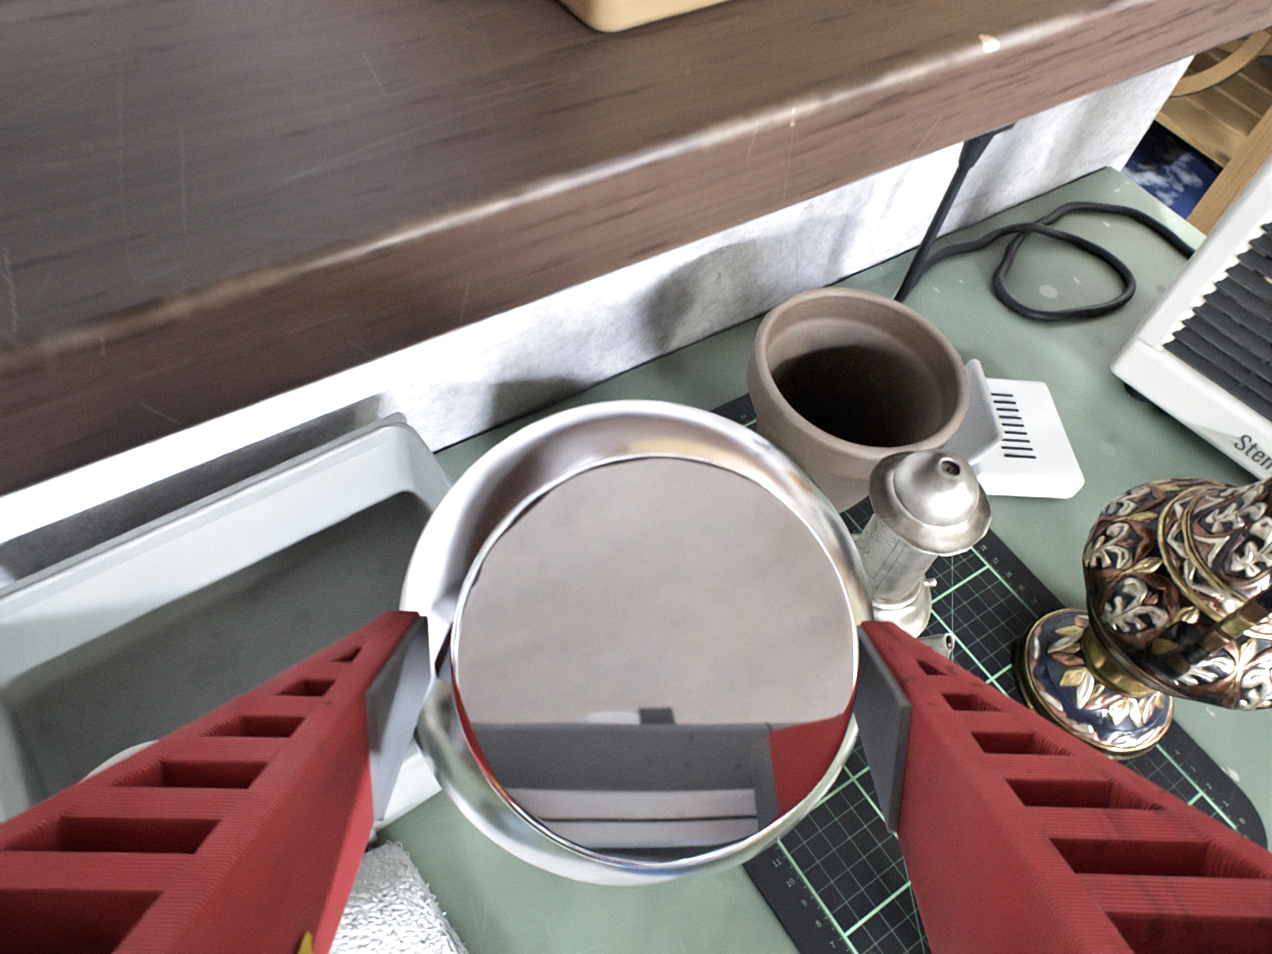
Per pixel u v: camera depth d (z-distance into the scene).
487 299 0.137
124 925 0.062
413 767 0.377
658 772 0.089
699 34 0.154
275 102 0.130
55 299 0.105
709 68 0.148
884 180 0.616
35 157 0.118
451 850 0.424
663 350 0.614
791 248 0.612
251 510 0.443
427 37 0.144
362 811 0.093
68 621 0.421
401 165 0.126
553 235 0.135
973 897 0.075
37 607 0.403
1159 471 0.608
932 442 0.464
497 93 0.138
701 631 0.091
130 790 0.072
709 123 0.140
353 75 0.136
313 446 0.487
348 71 0.136
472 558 0.117
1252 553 0.373
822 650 0.092
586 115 0.137
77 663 0.444
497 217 0.126
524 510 0.092
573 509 0.092
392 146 0.128
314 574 0.489
